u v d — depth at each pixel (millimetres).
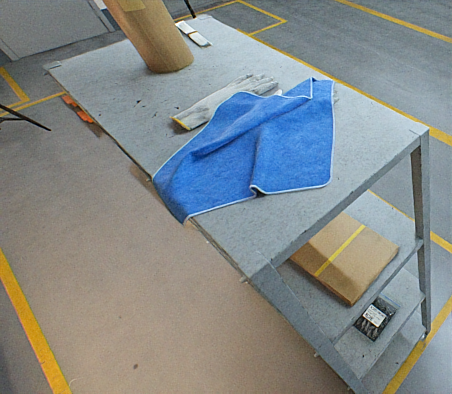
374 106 819
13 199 2366
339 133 745
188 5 3330
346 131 751
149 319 1832
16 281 1959
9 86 3314
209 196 611
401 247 1050
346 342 1264
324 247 1011
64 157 2662
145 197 2408
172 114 777
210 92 842
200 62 941
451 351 1760
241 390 1617
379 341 1269
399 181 2576
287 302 614
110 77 877
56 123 2945
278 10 4768
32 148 2723
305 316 687
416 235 1082
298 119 759
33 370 1653
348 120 778
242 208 597
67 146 2749
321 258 985
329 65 3750
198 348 1739
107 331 1785
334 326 882
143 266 2044
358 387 1204
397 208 2397
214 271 2033
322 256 990
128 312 1855
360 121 777
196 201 602
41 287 1939
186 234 2206
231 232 562
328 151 701
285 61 957
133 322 1819
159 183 629
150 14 810
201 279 1996
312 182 641
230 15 4608
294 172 658
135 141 711
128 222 2259
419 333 1709
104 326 1801
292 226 574
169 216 2300
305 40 4153
